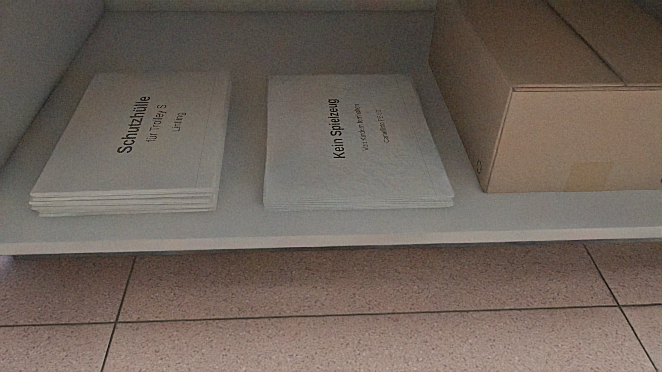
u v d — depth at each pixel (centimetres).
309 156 68.9
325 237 61.1
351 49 97.2
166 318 63.7
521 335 62.7
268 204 63.3
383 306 65.5
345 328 63.0
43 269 69.1
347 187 64.2
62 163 64.2
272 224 62.0
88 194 60.8
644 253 73.1
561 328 63.5
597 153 63.8
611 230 62.8
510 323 64.0
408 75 86.7
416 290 67.5
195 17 107.0
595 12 73.2
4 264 69.6
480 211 64.4
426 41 100.3
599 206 65.4
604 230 62.8
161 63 91.8
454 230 61.8
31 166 69.5
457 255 72.2
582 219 63.6
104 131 69.5
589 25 69.8
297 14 109.1
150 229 61.1
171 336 61.8
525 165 64.4
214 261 70.7
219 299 65.9
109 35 100.0
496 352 60.9
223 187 67.0
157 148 66.9
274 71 90.3
